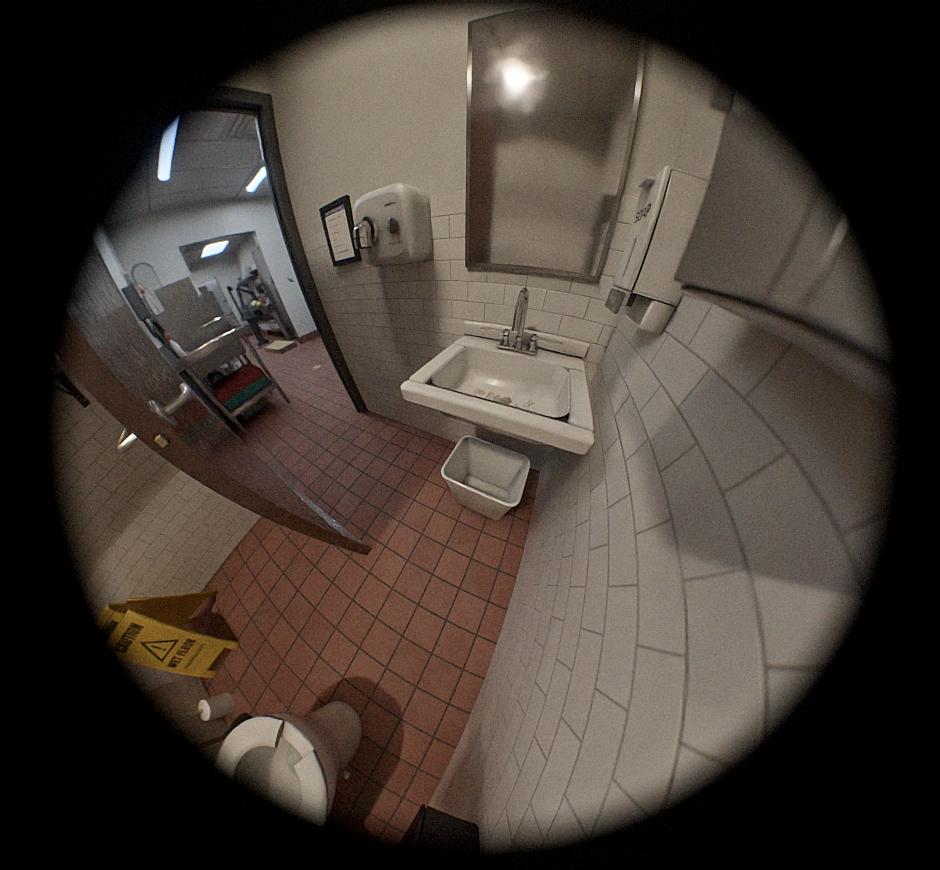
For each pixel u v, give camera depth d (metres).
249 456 0.609
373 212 0.435
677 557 0.145
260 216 1.528
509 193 0.374
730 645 0.052
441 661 0.538
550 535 0.597
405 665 0.515
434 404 0.466
